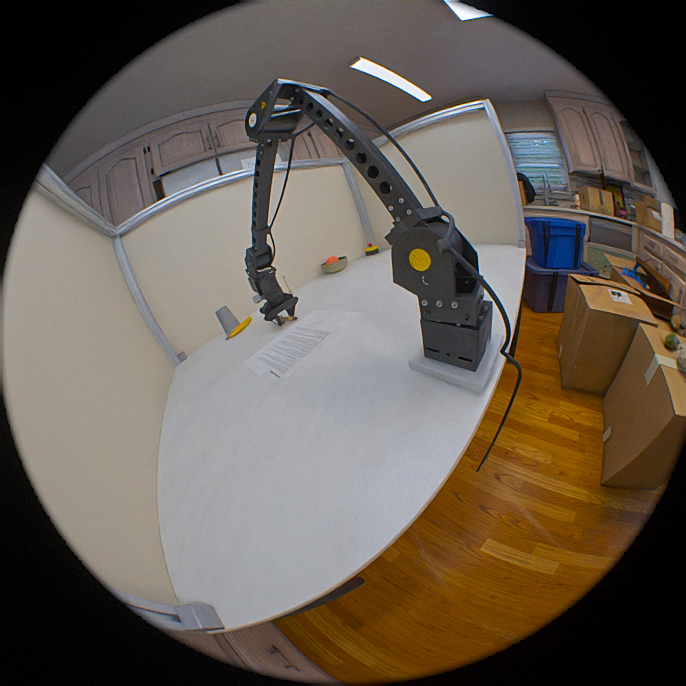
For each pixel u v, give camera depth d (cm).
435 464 16.9
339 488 17.7
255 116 17.7
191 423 33.8
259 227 42.3
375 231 132.3
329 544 12.2
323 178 103.3
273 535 13.4
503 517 39.3
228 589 6.1
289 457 22.8
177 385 53.8
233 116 70.7
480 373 22.5
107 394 19.5
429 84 77.0
